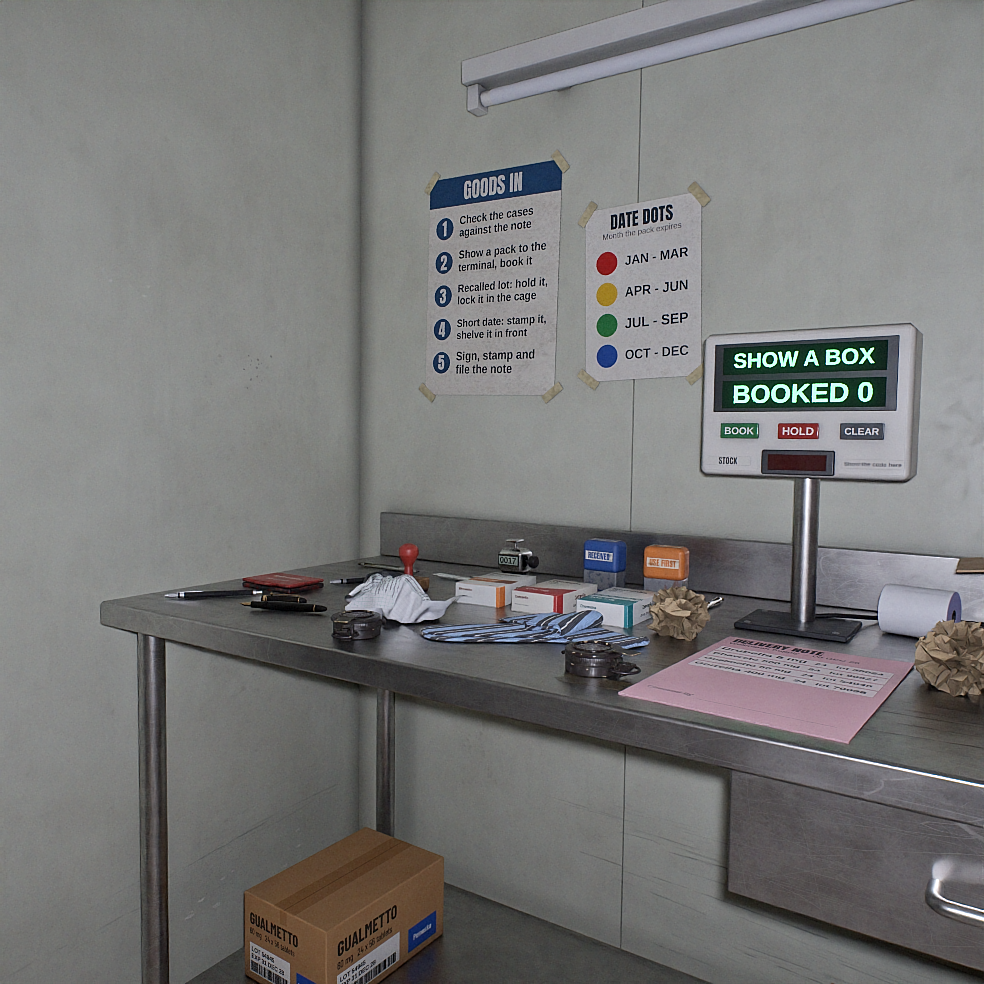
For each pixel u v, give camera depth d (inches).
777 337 41.85
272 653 39.78
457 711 65.36
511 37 59.97
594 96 56.59
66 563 48.99
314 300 64.68
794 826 27.27
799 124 49.39
